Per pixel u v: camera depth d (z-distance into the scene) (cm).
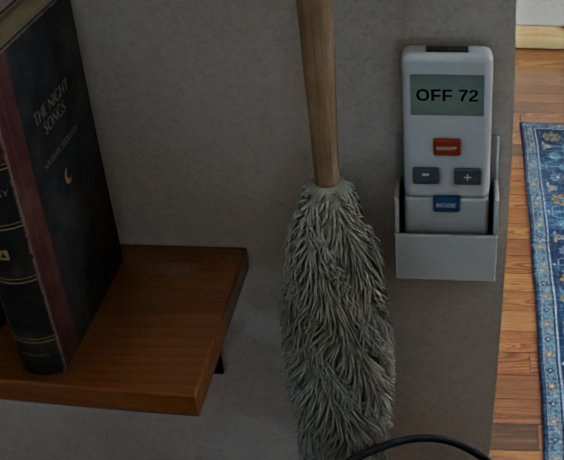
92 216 58.0
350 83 55.7
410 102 52.9
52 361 53.7
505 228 59.8
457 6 51.7
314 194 54.6
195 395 52.1
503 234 60.1
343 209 54.6
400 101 55.9
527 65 361.5
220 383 72.2
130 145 60.9
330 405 60.7
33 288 50.7
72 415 77.6
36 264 50.1
